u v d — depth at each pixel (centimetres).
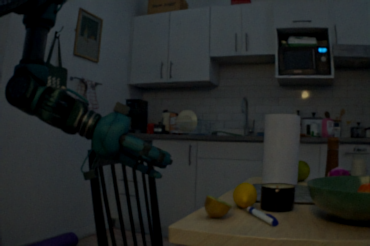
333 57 238.5
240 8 277.3
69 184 239.0
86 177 63.0
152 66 307.7
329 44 245.2
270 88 295.7
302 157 225.8
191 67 292.3
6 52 178.4
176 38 299.7
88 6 254.7
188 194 258.1
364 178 63.8
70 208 238.6
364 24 233.5
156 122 338.7
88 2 254.2
